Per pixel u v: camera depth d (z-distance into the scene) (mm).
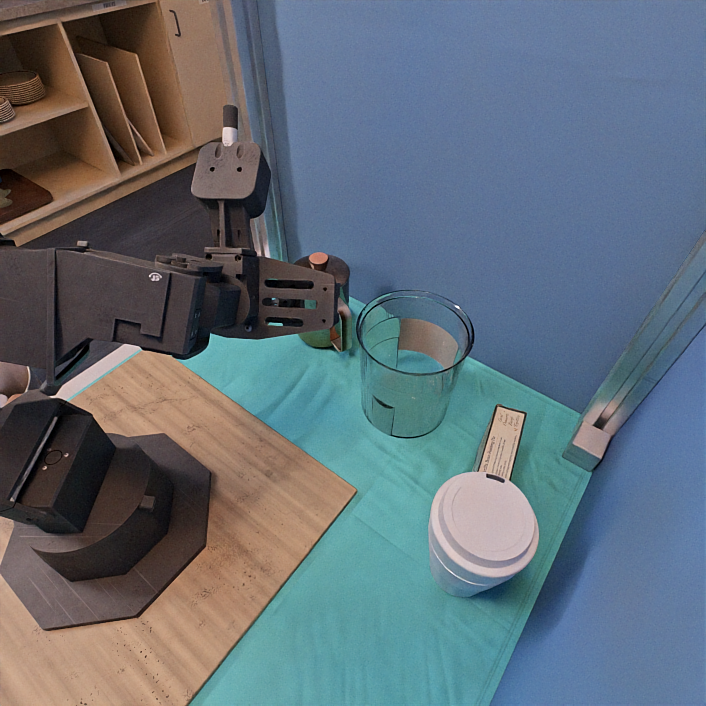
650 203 412
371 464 560
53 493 377
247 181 315
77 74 2077
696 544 197
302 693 410
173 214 2438
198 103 2599
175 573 460
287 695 409
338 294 368
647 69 358
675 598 189
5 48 2268
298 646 433
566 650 286
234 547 486
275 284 374
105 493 439
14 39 2233
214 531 497
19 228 2207
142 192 2588
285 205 727
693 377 351
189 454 549
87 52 2502
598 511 411
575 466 560
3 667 414
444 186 531
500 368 652
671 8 329
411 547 495
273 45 558
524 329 584
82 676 410
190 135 2673
